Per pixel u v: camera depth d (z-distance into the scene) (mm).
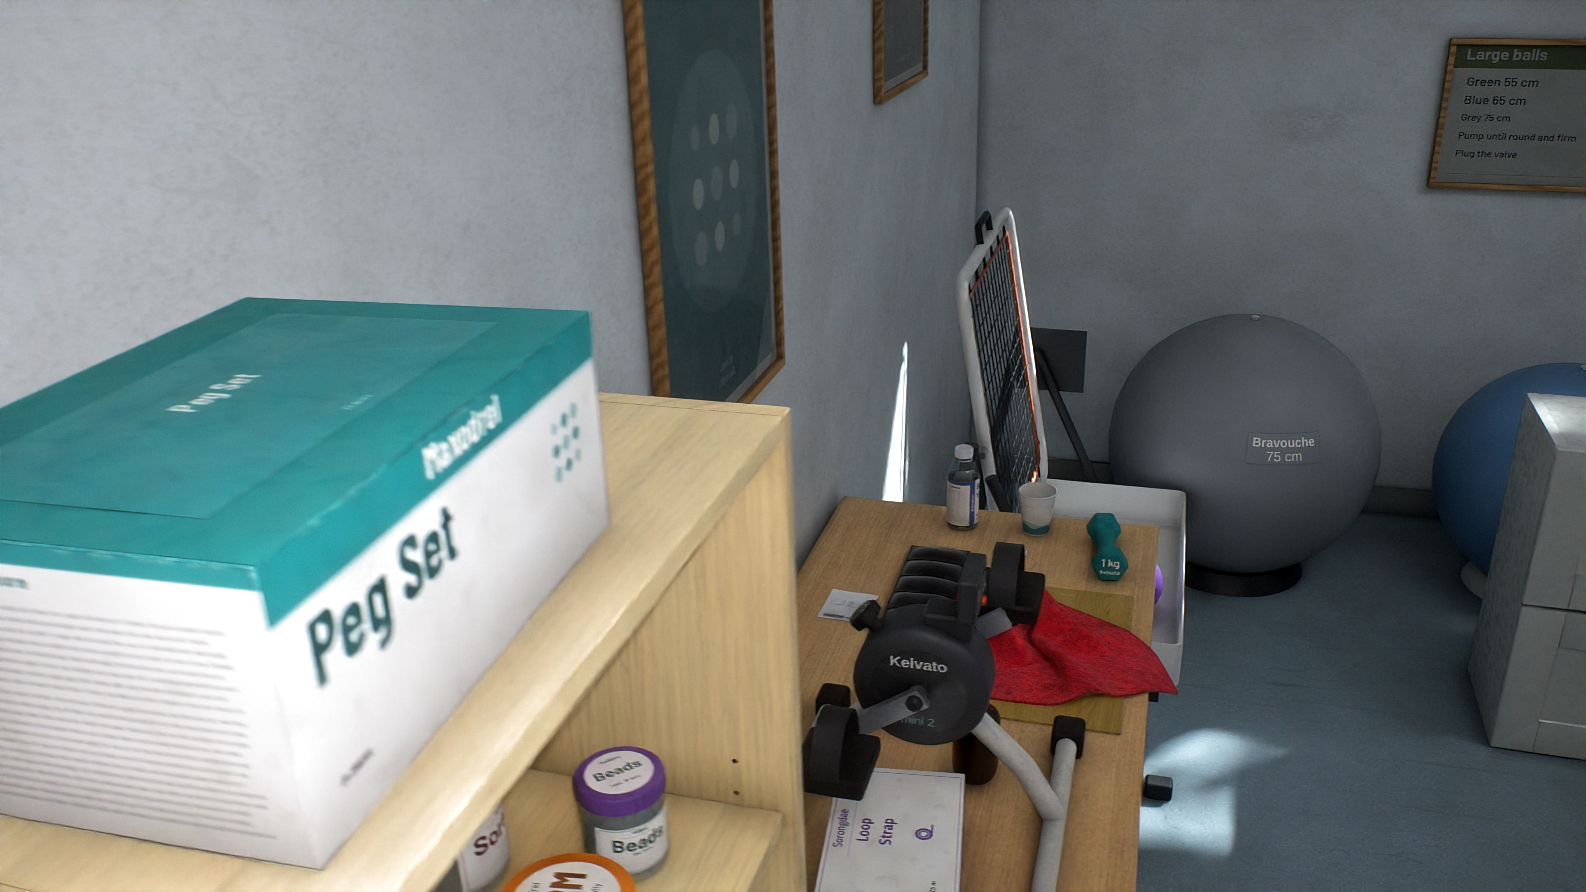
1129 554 2273
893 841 1460
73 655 451
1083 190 3927
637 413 897
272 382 586
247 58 836
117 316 749
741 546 935
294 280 902
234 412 550
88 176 719
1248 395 3275
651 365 1550
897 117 2798
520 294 1224
